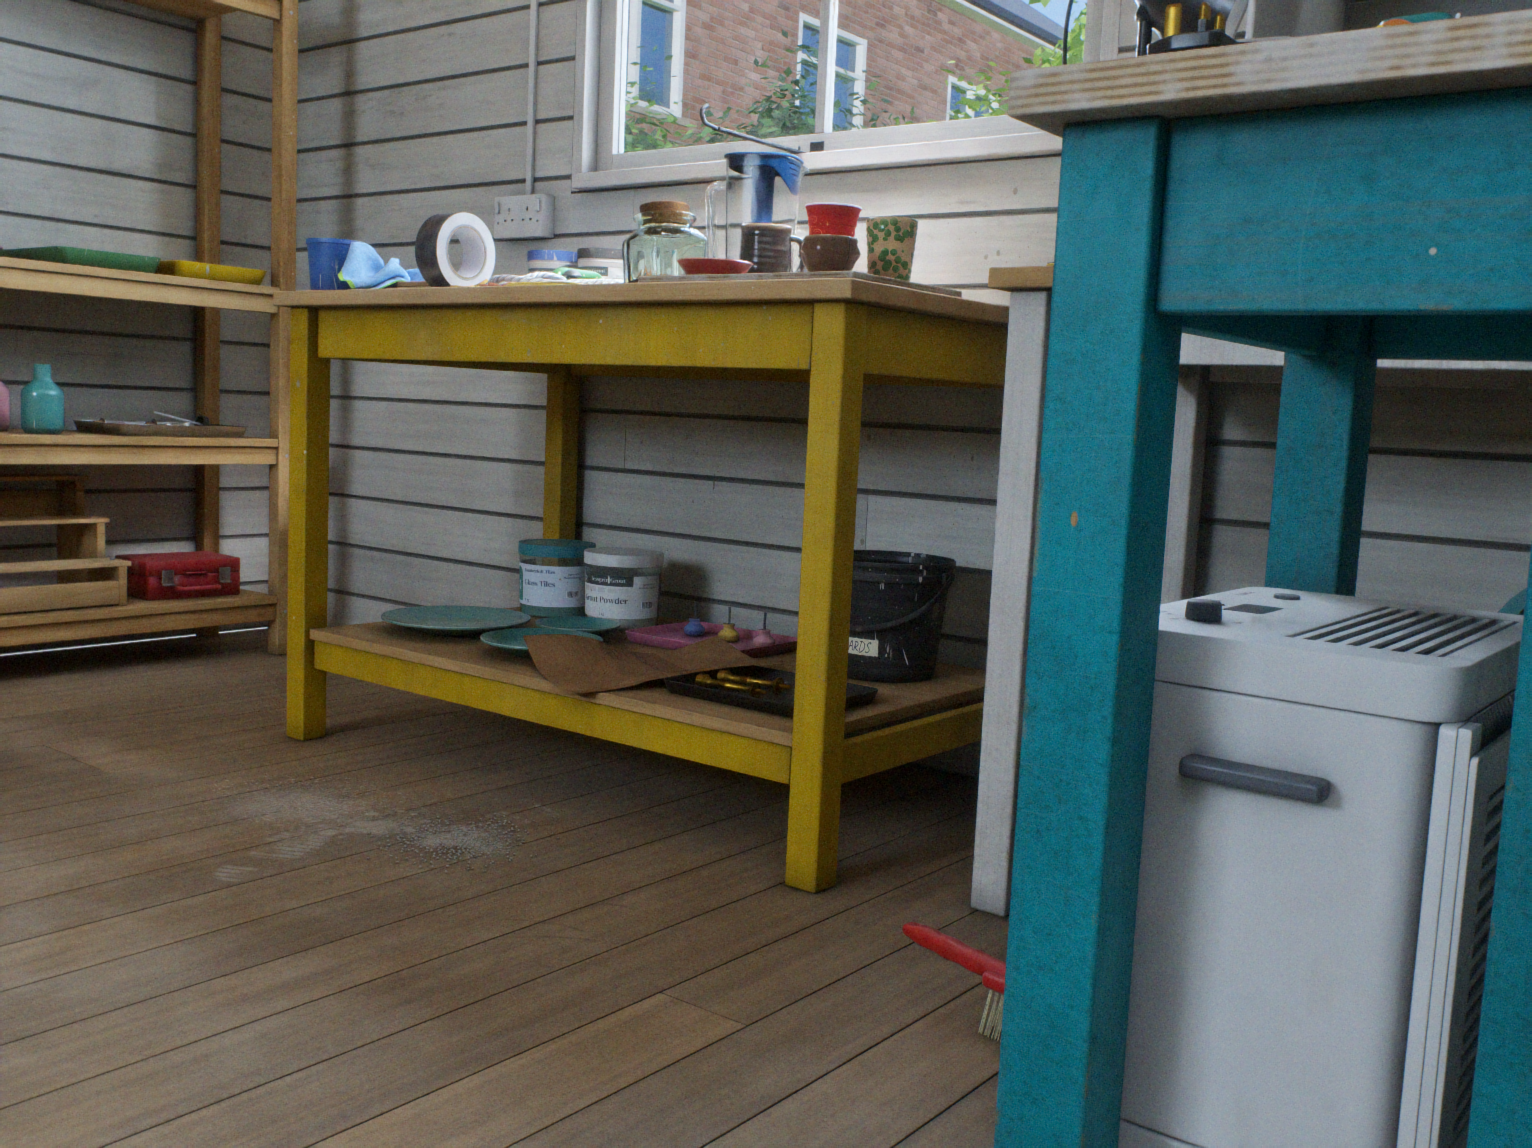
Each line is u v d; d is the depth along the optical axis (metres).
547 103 2.989
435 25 3.196
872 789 2.360
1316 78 0.658
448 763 2.399
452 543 3.259
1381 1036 0.766
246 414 3.555
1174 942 0.831
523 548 2.742
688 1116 1.243
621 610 2.621
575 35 2.928
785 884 1.865
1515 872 0.650
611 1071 1.320
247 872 1.814
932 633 2.251
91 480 3.261
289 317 3.227
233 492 3.549
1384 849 0.757
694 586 2.820
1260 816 0.795
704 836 2.058
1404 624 0.907
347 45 3.384
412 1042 1.360
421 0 3.213
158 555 3.230
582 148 2.936
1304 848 0.782
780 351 1.830
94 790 2.144
